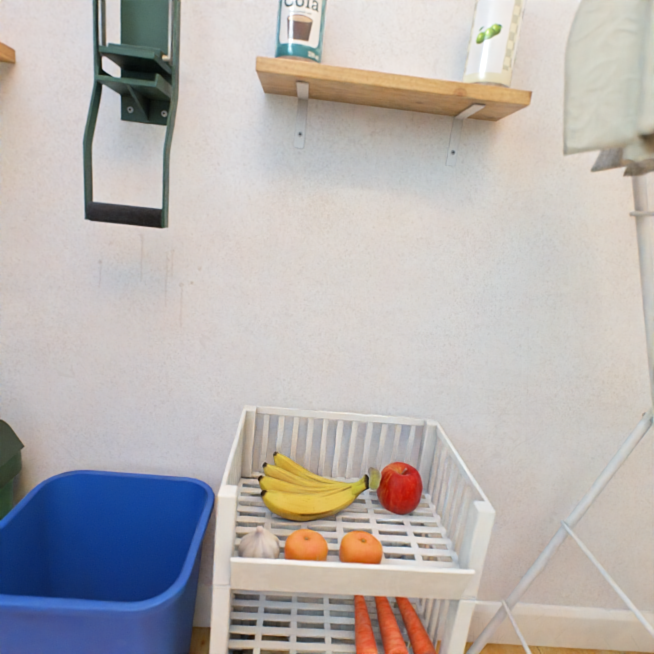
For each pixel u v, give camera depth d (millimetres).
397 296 744
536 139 689
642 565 900
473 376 785
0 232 698
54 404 773
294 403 787
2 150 669
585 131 460
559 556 888
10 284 719
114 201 692
